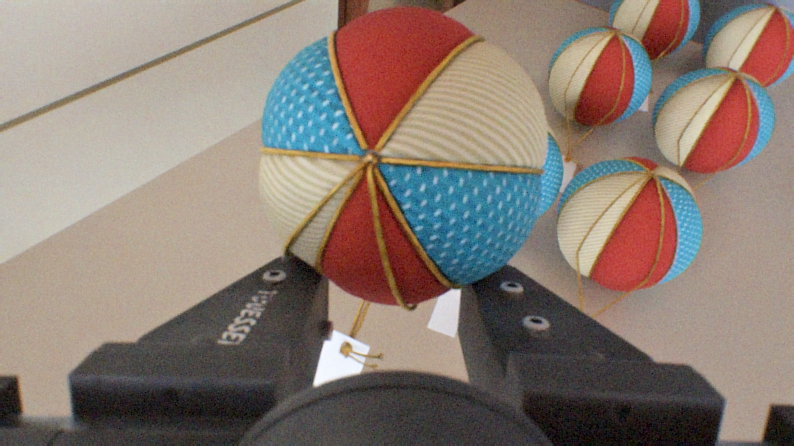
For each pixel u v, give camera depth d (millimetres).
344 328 322
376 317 330
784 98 570
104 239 350
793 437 102
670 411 98
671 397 97
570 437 99
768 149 500
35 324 304
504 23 630
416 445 67
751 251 404
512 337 129
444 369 310
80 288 323
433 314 333
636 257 312
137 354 103
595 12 676
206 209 378
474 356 149
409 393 78
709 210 432
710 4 617
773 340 348
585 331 135
